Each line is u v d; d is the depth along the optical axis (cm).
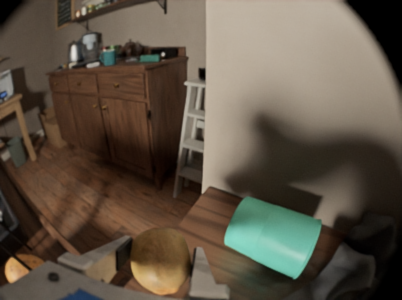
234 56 22.8
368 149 18.1
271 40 19.2
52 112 214.3
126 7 125.3
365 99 15.8
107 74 113.7
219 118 28.6
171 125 137.8
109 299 7.1
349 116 18.2
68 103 153.6
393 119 14.0
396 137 14.5
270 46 19.7
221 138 30.1
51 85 157.1
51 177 166.7
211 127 30.0
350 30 12.7
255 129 26.5
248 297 19.5
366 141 18.0
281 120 23.9
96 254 11.9
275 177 28.3
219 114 28.3
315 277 19.9
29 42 169.1
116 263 13.7
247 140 28.0
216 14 20.6
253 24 19.2
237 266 23.1
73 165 181.6
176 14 112.9
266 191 30.4
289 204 29.1
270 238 19.4
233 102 26.2
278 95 22.5
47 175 169.2
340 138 20.2
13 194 41.2
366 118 16.8
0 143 161.1
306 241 17.4
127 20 132.1
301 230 18.4
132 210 137.9
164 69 112.6
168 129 136.2
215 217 29.8
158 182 147.0
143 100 112.6
